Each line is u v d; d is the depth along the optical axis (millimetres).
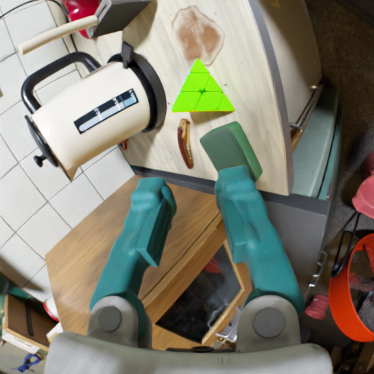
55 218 507
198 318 567
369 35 385
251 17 142
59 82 432
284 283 51
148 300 273
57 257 454
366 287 680
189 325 555
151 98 305
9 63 304
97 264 378
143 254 73
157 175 563
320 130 438
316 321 2444
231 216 75
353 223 1038
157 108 316
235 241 66
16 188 407
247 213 75
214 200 409
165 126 376
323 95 636
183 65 244
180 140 353
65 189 519
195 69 220
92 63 280
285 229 332
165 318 603
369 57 452
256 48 165
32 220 454
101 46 320
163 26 211
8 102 340
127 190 607
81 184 555
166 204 92
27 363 401
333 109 509
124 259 70
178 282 306
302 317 2722
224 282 647
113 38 283
